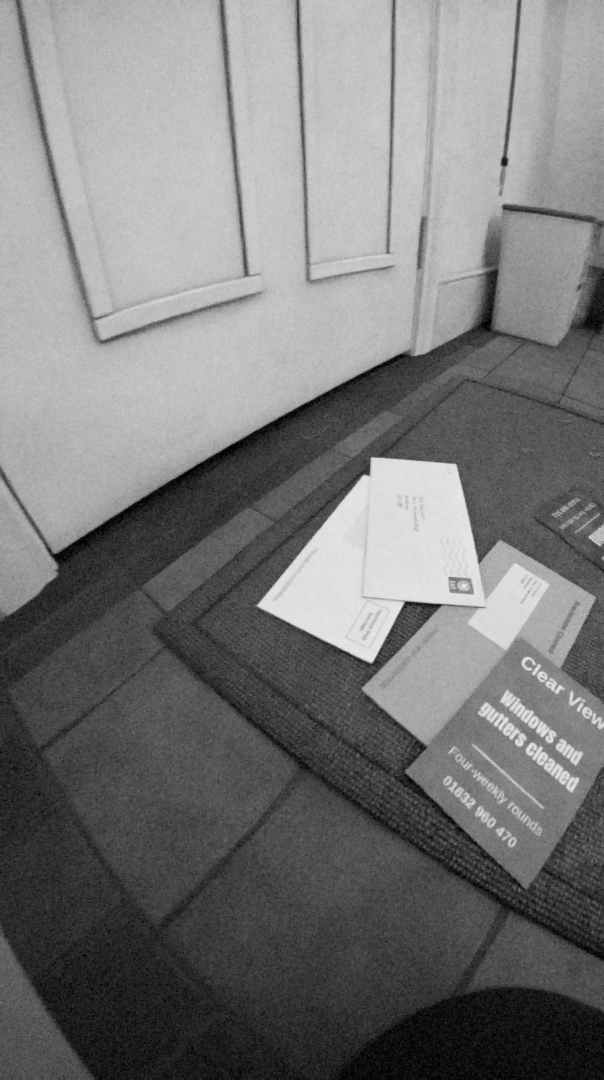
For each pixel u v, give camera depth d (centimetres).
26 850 19.3
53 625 33.2
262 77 28.5
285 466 50.4
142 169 26.6
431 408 59.5
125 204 27.3
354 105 38.1
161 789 23.1
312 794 22.9
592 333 103.9
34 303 26.1
